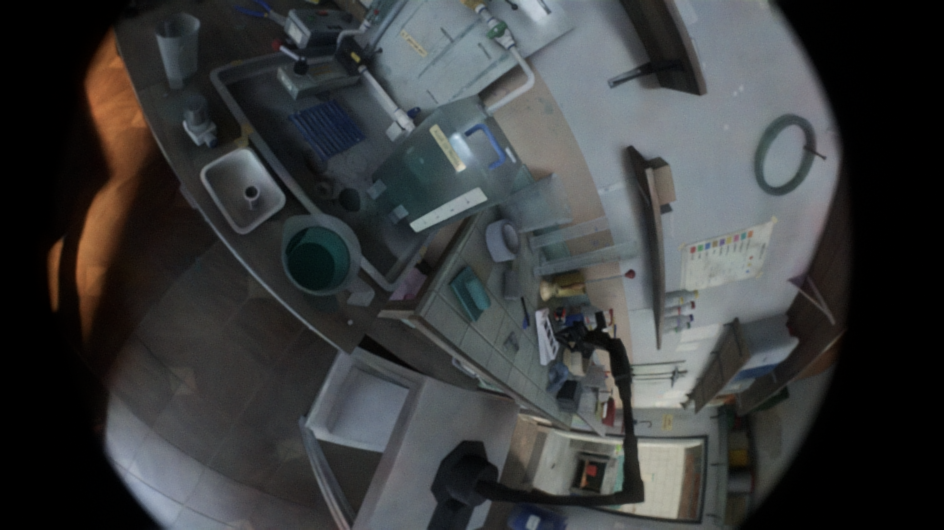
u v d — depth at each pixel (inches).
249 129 9.04
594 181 22.69
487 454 18.79
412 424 14.40
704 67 8.55
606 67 14.09
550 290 28.00
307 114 12.74
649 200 15.89
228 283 25.52
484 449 18.30
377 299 14.60
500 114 22.50
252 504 13.42
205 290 22.26
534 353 24.06
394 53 15.03
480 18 10.98
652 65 11.34
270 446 21.37
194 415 14.53
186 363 16.72
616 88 14.95
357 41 14.93
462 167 11.92
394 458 12.47
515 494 10.97
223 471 13.45
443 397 17.29
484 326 18.50
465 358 15.95
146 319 13.33
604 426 53.91
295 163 12.08
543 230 30.44
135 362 9.91
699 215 17.35
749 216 12.75
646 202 17.88
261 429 21.70
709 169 13.86
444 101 16.96
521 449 68.55
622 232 24.91
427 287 17.51
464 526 11.34
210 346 20.65
